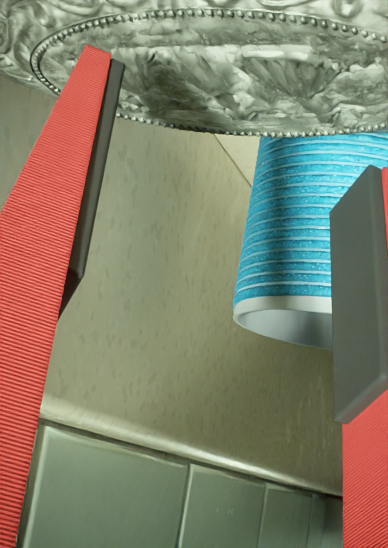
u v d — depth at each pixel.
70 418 0.211
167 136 0.248
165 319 0.256
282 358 0.384
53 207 0.093
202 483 0.334
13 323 0.082
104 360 0.220
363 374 0.105
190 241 0.270
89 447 0.243
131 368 0.236
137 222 0.233
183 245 0.265
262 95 0.137
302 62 0.126
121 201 0.223
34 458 0.219
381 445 0.100
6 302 0.083
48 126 0.099
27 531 0.215
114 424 0.230
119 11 0.124
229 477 0.366
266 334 0.244
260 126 0.153
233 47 0.126
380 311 0.107
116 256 0.223
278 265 0.212
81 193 0.096
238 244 0.315
